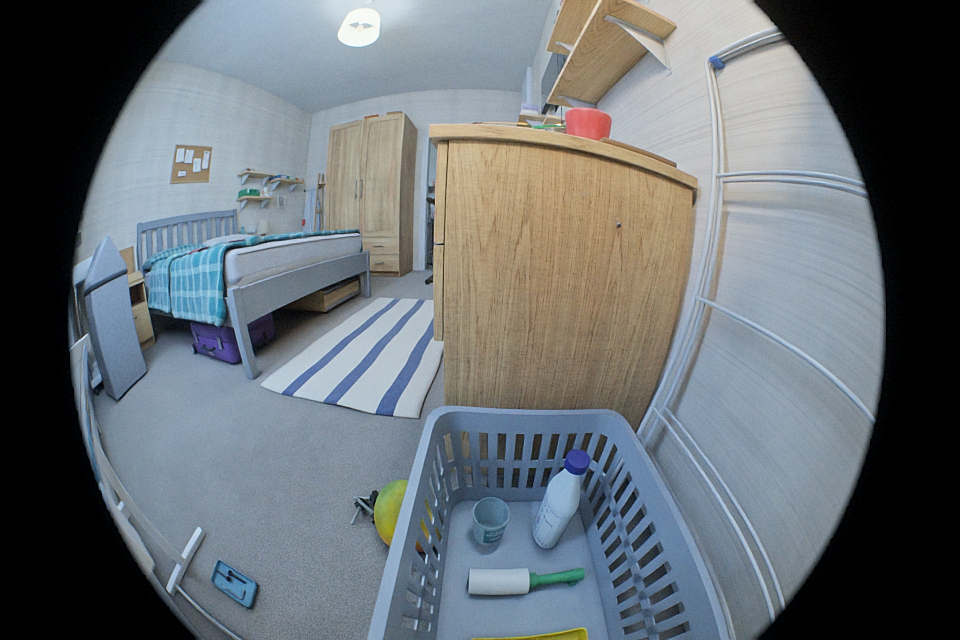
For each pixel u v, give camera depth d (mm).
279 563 259
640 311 444
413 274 3257
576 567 344
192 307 708
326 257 1471
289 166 2669
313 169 3092
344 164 2563
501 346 478
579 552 376
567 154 361
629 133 589
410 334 1418
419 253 3506
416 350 1234
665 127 412
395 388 923
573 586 304
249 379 822
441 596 296
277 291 996
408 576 207
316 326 1446
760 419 202
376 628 116
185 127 713
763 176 174
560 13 478
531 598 293
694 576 127
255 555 244
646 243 401
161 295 671
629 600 203
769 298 207
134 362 418
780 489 111
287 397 779
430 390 944
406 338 1364
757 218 214
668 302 435
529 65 2019
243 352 780
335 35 1185
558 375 495
